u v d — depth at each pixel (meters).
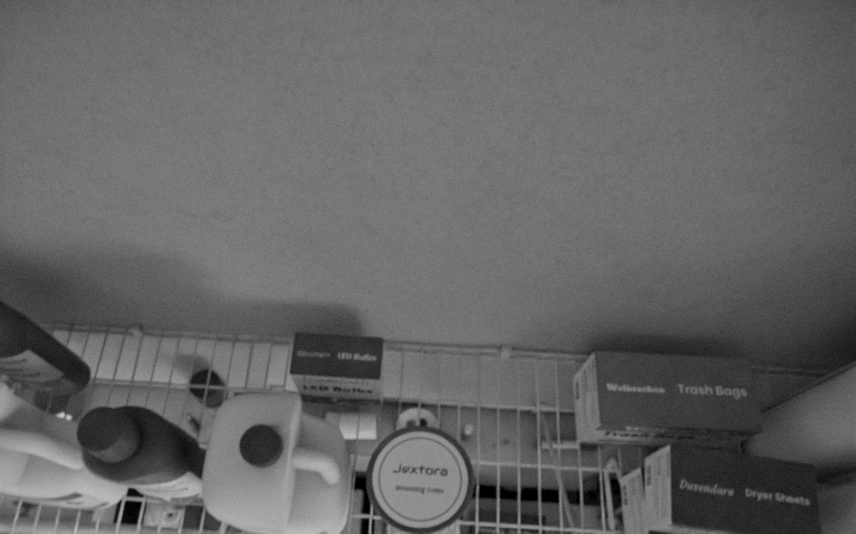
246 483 0.597
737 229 0.594
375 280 0.740
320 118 0.491
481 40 0.413
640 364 0.780
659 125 0.474
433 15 0.397
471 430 1.107
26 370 0.775
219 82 0.462
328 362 0.767
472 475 0.695
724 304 0.738
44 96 0.488
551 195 0.564
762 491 0.667
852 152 0.489
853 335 0.794
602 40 0.407
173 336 0.938
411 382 1.082
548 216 0.595
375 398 0.830
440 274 0.716
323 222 0.631
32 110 0.504
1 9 0.416
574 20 0.394
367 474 0.695
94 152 0.549
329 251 0.684
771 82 0.430
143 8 0.406
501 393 1.106
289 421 0.622
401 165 0.539
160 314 0.877
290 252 0.692
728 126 0.470
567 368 0.969
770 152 0.494
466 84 0.449
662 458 0.704
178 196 0.604
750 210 0.565
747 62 0.416
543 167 0.529
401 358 0.977
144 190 0.598
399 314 0.825
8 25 0.427
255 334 0.924
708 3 0.378
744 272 0.667
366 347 0.775
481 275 0.712
